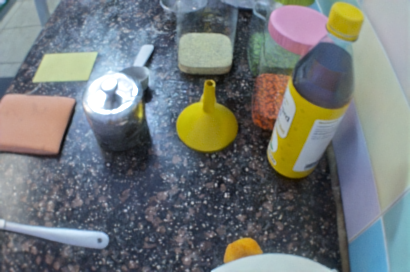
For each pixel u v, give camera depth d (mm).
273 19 390
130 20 662
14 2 912
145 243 391
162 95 536
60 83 549
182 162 463
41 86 544
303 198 434
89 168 451
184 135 477
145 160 463
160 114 513
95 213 411
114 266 370
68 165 452
